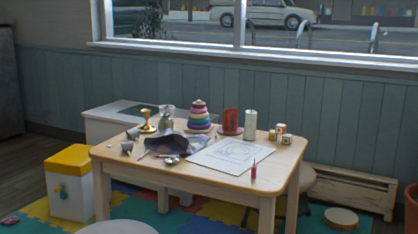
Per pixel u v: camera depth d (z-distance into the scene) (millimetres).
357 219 1764
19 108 2824
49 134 2897
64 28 2556
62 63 2640
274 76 1941
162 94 2301
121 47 2323
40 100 2845
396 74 1681
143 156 1296
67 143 2784
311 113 1898
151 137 1412
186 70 2179
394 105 1710
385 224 1804
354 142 1833
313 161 1955
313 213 1881
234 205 1946
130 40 2421
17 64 2868
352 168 1871
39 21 2652
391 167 1781
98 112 2096
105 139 2068
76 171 1699
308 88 1874
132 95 2413
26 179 2211
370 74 1731
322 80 1832
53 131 2867
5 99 2712
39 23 2657
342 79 1788
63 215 1797
